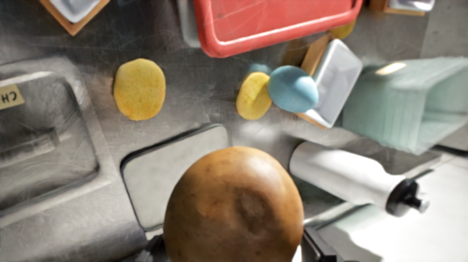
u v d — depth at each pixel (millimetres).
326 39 397
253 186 137
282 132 473
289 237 135
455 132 654
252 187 137
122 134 342
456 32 604
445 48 628
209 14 264
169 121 366
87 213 357
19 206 311
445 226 458
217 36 278
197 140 392
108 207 368
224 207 137
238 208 137
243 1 278
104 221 373
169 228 148
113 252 397
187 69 352
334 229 479
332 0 331
